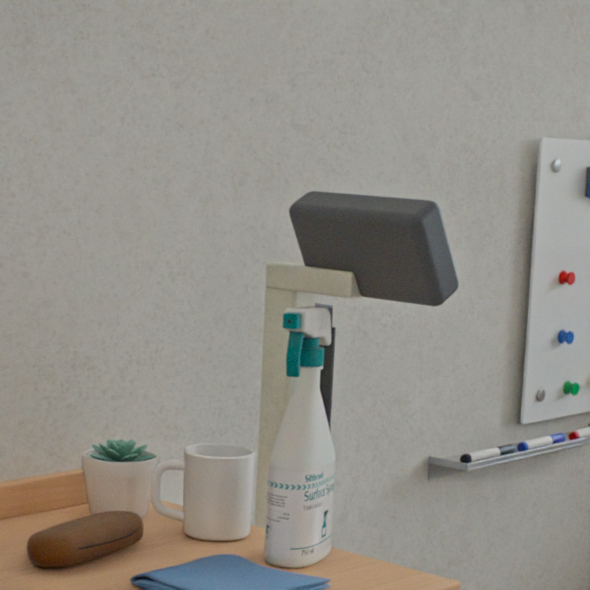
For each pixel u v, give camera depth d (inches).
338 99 82.62
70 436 71.49
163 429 76.00
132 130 71.86
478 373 96.06
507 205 96.07
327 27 81.19
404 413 90.78
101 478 68.54
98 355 72.14
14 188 67.14
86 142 69.86
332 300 84.45
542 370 100.06
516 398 99.75
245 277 78.99
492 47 92.70
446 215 91.35
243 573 60.56
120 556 63.27
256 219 79.04
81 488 71.47
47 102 67.86
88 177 70.24
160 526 68.44
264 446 72.01
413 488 92.47
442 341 92.71
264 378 71.68
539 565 104.79
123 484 68.51
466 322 94.35
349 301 85.56
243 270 78.81
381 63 84.95
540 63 96.86
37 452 70.11
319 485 62.93
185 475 66.62
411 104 87.44
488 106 93.16
